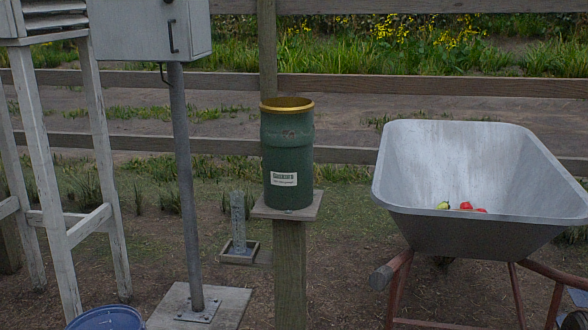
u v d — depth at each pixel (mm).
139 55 1263
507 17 8638
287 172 1188
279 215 1212
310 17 9623
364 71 5849
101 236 2367
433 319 1732
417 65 5749
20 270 2087
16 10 1192
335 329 1690
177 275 2029
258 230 2394
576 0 1984
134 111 4832
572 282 1192
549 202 1470
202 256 2173
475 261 2091
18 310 1826
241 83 2384
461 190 1821
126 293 1838
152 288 1945
